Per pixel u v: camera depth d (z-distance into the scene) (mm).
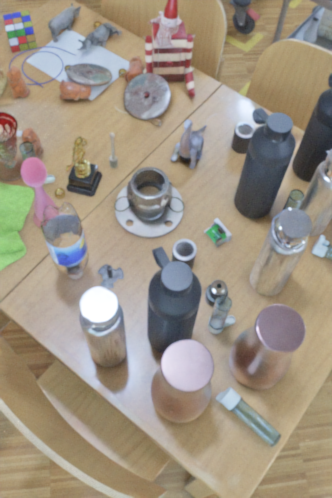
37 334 982
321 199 985
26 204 1120
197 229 1104
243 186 1048
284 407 929
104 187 1150
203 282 1045
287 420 918
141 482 960
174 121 1250
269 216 1125
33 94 1282
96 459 936
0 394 799
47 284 1033
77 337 982
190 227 1106
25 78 1309
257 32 2523
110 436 1161
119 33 1368
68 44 1373
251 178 1005
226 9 2603
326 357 976
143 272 1052
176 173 1174
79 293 1026
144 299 1024
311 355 977
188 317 805
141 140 1218
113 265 1058
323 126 1014
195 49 1417
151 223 1100
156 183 1092
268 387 931
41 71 1322
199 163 1190
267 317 798
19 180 1154
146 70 1268
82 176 1106
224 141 1224
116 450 1146
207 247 1084
